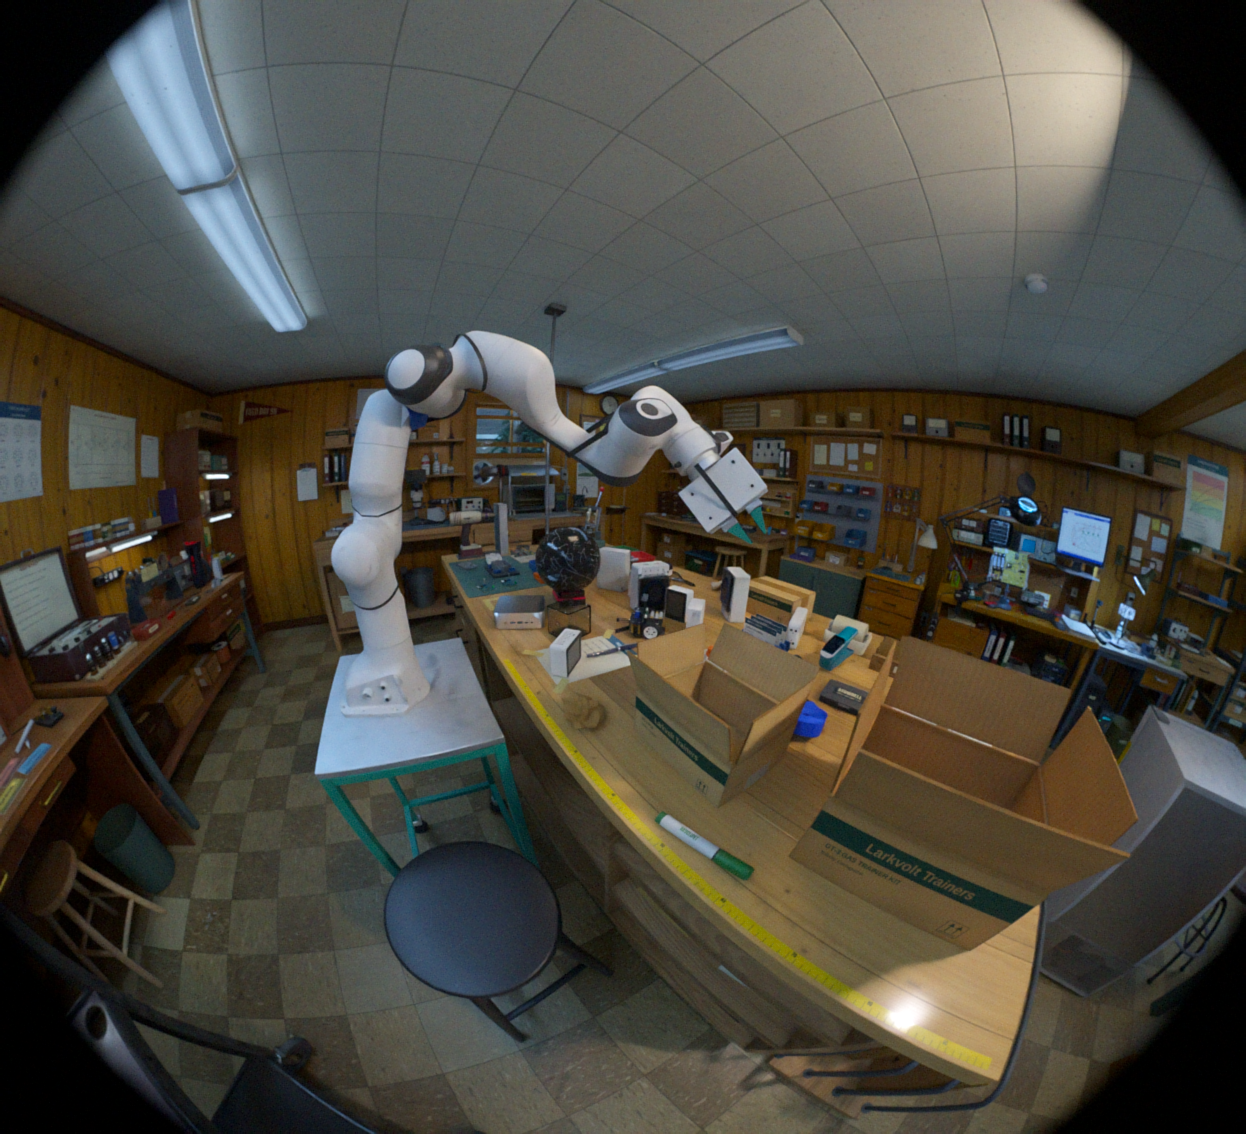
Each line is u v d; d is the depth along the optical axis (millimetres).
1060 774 100
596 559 986
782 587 970
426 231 745
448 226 752
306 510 2183
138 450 565
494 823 1022
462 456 2993
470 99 244
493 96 252
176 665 877
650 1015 339
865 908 163
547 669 677
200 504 1115
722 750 329
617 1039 265
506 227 831
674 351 2297
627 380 2988
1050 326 441
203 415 1046
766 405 2991
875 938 125
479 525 2578
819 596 2658
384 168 380
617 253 1065
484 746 528
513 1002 349
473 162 471
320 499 2249
